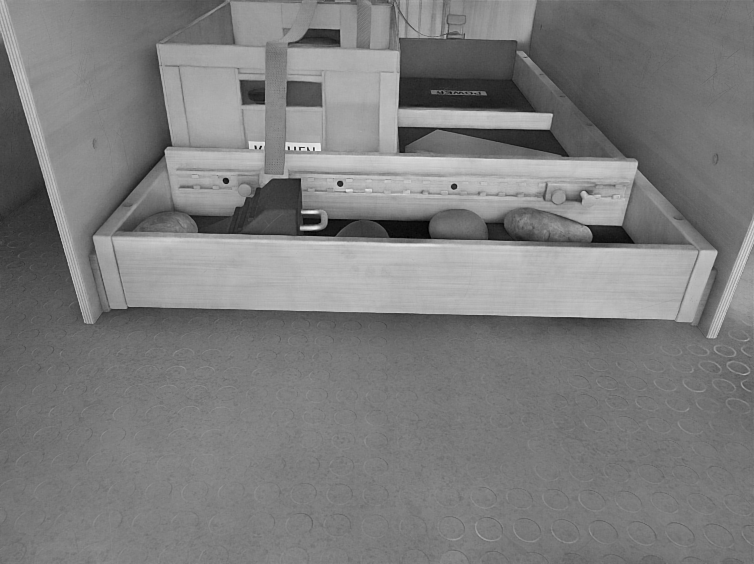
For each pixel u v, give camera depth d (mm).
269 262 658
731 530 489
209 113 797
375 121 801
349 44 1119
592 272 661
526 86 1419
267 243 646
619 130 972
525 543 474
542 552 467
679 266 656
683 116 771
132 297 683
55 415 580
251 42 1119
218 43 1011
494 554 465
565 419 590
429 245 646
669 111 808
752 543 479
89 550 461
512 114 1199
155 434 561
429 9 1712
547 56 1399
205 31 935
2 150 927
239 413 587
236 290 677
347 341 687
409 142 1134
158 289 677
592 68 1103
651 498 513
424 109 1323
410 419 585
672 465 544
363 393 614
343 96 784
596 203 832
